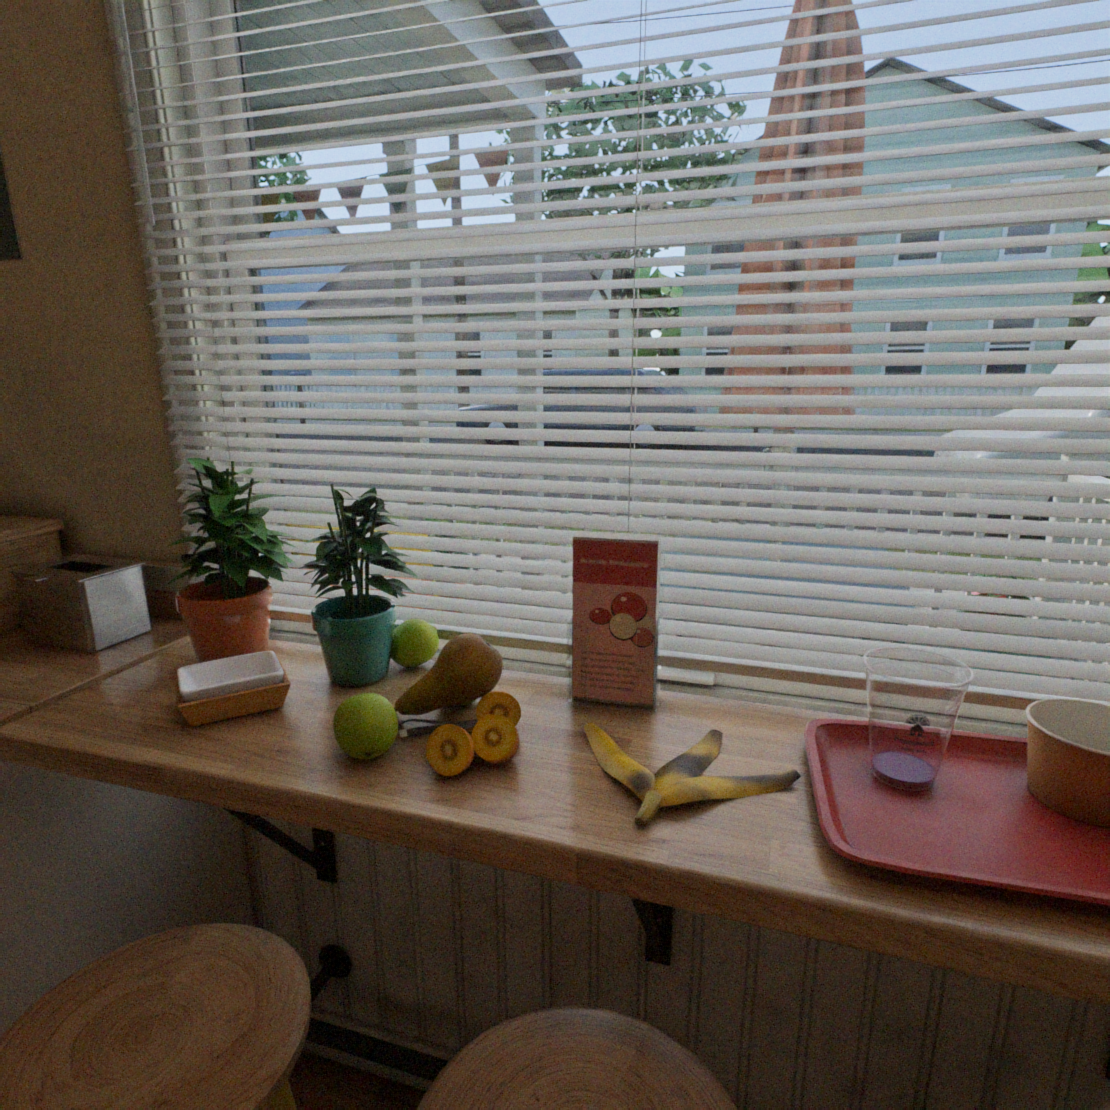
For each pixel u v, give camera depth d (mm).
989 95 695
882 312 780
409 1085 1378
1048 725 730
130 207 1093
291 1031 786
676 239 818
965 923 544
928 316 759
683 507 897
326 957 1365
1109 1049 951
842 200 843
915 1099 1061
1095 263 704
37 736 829
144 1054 766
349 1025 1389
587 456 908
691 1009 1144
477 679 801
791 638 893
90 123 1078
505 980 1253
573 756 777
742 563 892
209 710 841
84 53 1051
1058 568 785
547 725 844
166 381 1085
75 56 1057
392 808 688
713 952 1103
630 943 1148
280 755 783
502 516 973
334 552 990
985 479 792
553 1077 735
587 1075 737
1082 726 726
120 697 925
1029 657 823
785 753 781
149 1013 813
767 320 808
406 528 1019
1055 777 667
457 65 846
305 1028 801
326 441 1038
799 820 666
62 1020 805
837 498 835
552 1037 776
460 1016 1306
